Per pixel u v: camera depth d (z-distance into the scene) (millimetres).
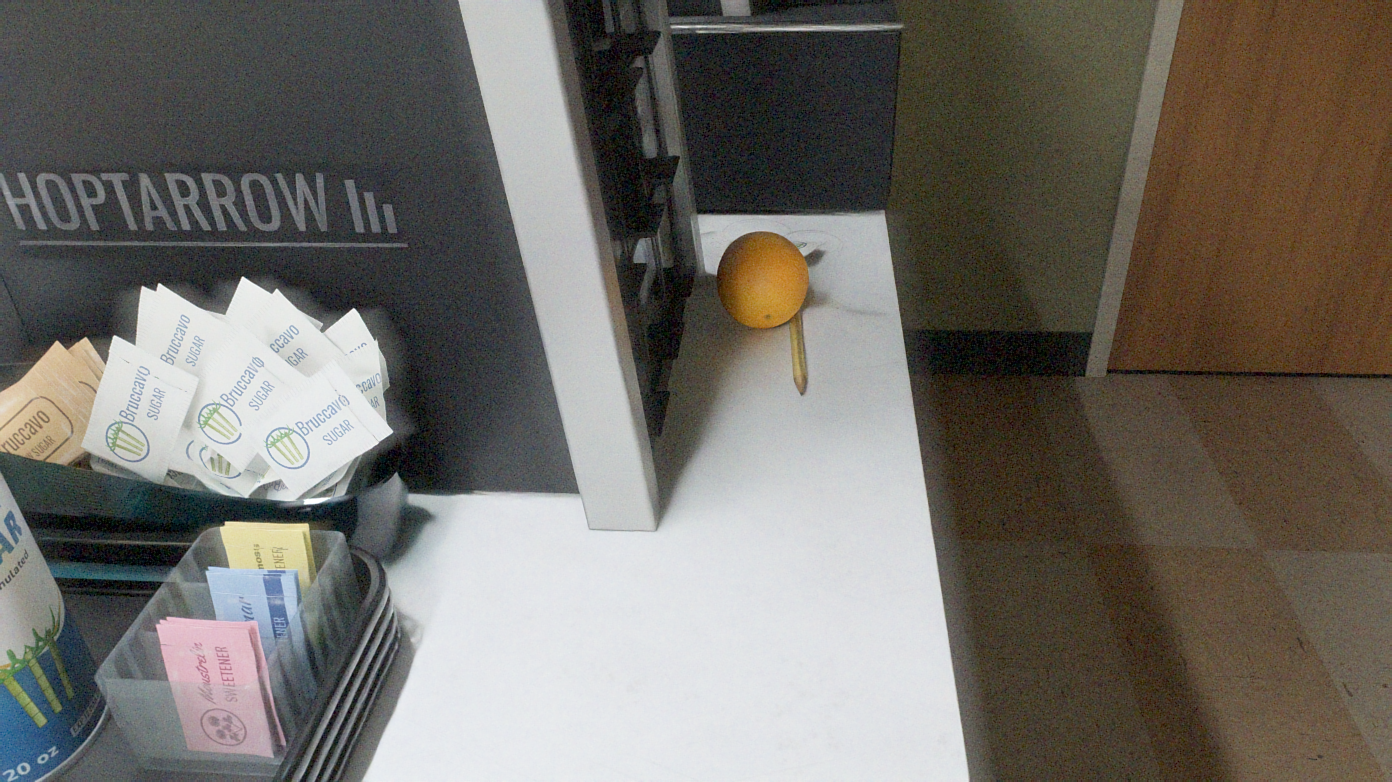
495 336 520
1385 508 1925
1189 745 1499
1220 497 1968
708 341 716
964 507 1970
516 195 449
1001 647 1670
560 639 485
